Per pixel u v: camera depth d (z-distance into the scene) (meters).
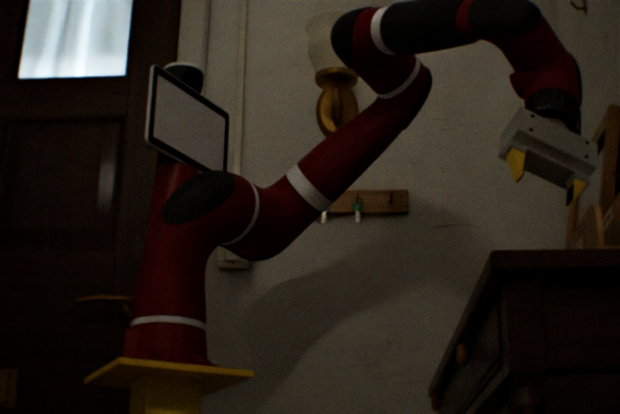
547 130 1.384
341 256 2.170
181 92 1.852
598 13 1.946
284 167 2.246
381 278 2.151
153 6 2.405
